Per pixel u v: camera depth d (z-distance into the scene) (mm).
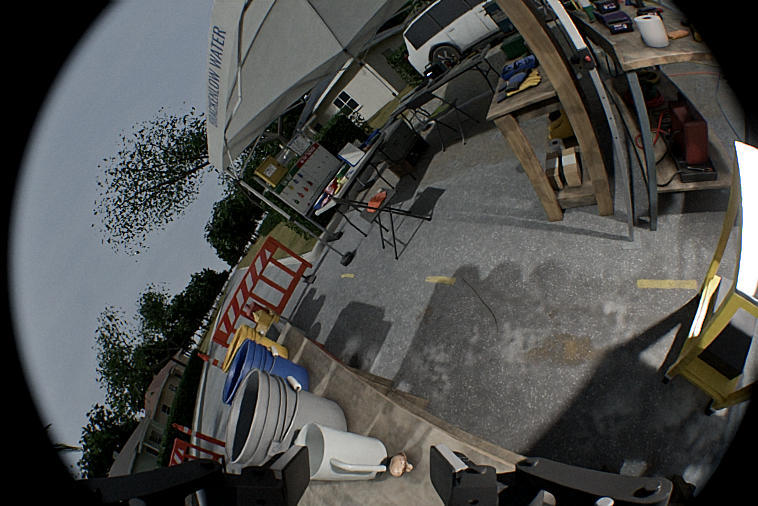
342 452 328
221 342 3132
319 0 1695
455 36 3879
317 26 2162
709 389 206
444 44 4365
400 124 3222
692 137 363
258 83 2079
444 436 344
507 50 1143
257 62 1814
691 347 260
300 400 477
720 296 248
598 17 448
